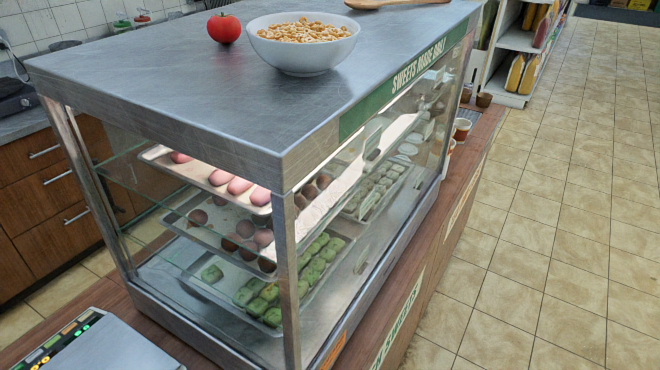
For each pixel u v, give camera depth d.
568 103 4.127
